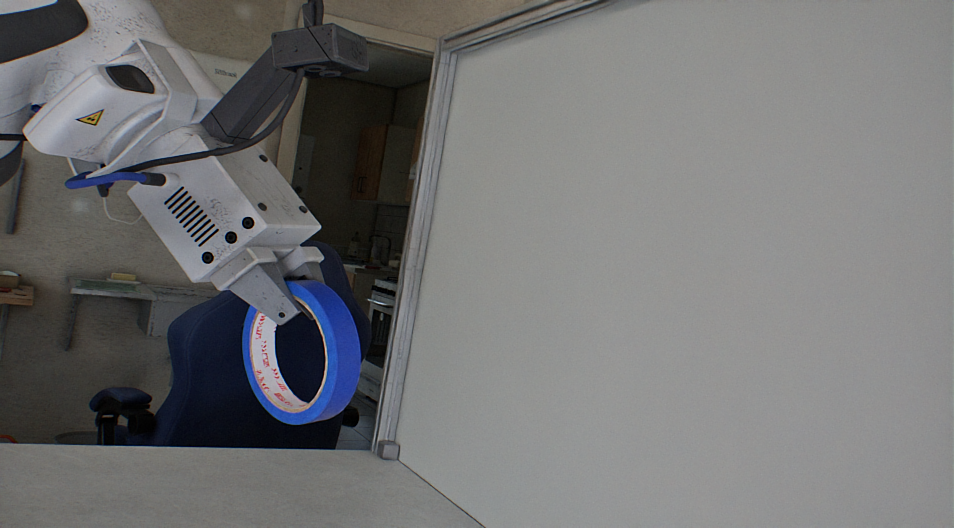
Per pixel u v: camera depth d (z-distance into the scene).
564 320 1.094
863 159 0.730
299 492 1.251
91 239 3.392
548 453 1.087
